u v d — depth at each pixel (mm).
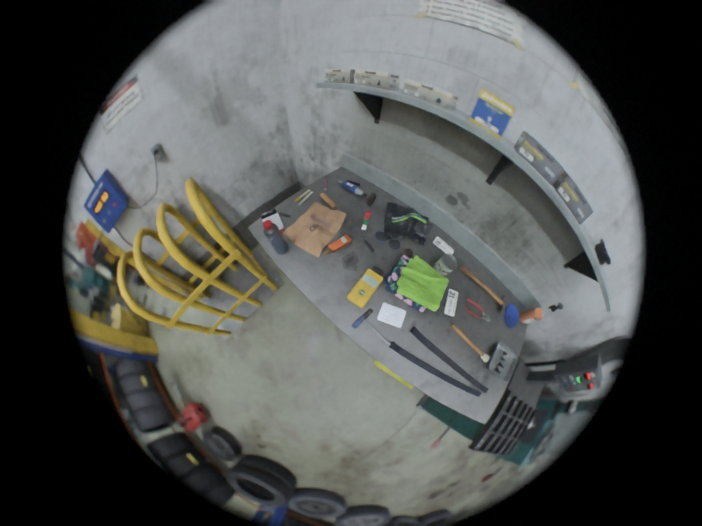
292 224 723
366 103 492
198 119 467
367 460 652
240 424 705
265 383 1004
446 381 428
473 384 408
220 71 329
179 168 561
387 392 1059
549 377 259
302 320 1334
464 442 646
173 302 1169
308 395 1006
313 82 605
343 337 1292
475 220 623
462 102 332
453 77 277
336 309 560
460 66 226
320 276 615
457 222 676
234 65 358
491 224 568
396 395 1043
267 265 1549
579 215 133
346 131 774
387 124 602
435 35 164
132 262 440
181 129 414
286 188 1505
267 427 762
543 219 350
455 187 601
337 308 562
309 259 646
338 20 218
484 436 268
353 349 1246
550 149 196
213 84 368
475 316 552
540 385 352
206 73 272
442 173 603
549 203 299
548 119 136
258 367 1069
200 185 772
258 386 976
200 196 764
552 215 307
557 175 154
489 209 537
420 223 721
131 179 265
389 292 603
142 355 517
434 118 452
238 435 616
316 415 912
